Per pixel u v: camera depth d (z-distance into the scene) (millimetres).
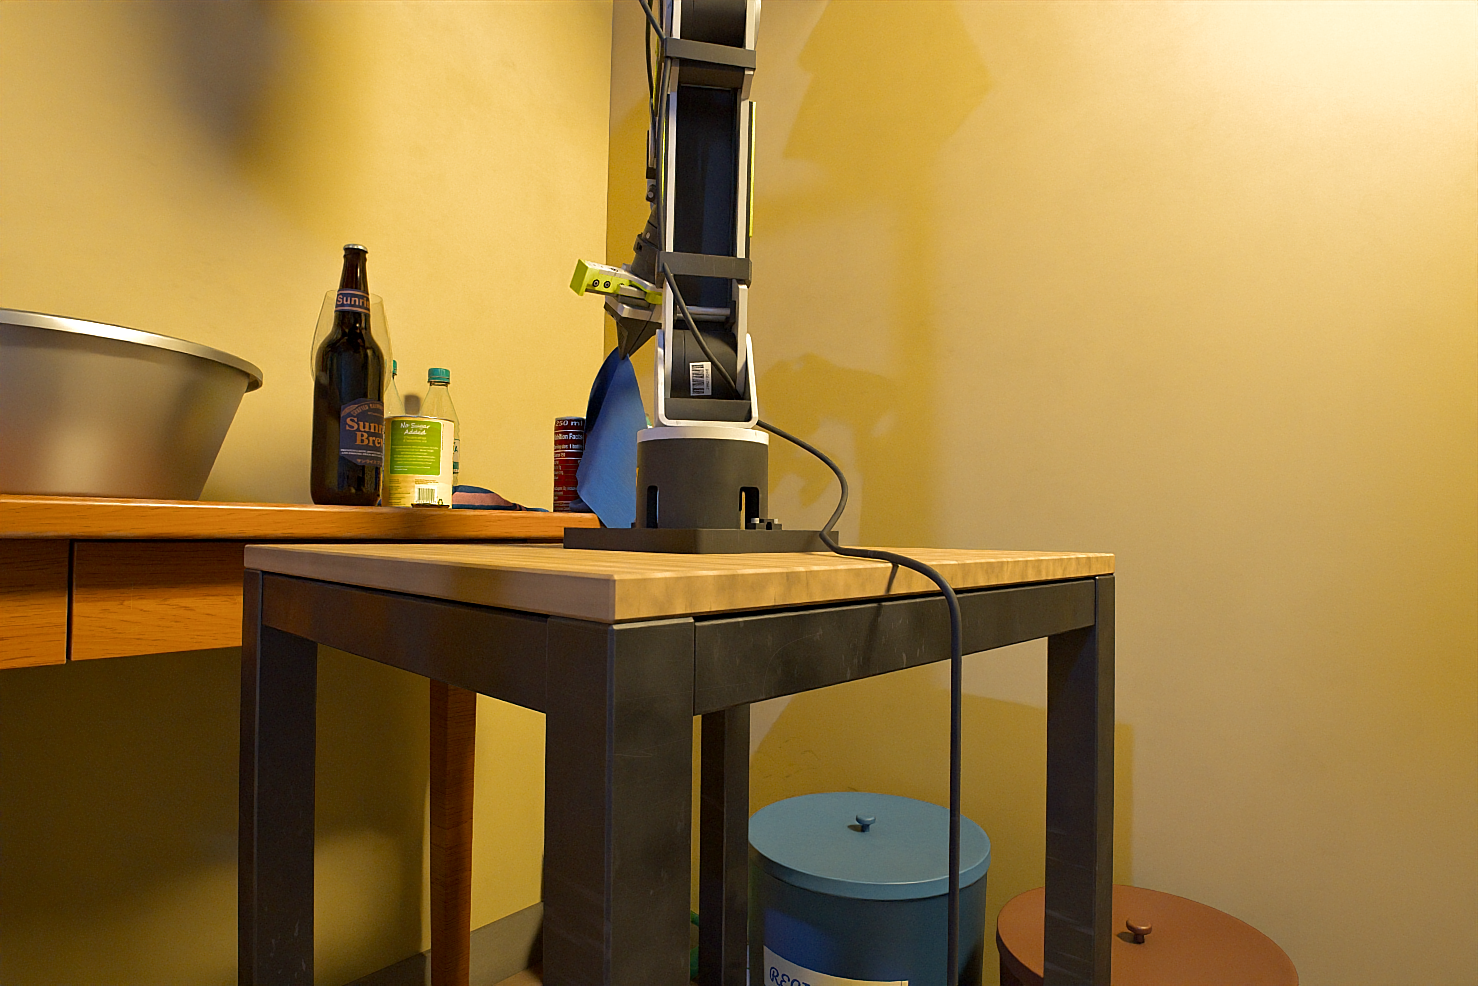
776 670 319
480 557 384
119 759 917
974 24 1102
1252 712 869
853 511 1192
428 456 876
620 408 915
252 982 505
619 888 257
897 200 1166
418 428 871
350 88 1150
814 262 1252
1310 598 841
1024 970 734
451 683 334
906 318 1151
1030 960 744
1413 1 798
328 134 1124
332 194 1129
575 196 1489
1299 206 859
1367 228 820
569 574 275
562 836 272
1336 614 826
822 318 1239
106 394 585
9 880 830
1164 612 929
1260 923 853
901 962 823
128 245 932
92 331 558
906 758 1123
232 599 631
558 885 272
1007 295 1060
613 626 259
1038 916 831
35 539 533
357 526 662
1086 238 1000
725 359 572
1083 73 1008
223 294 1015
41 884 852
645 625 268
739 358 574
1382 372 809
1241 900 866
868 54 1206
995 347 1068
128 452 611
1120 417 968
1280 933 841
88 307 900
